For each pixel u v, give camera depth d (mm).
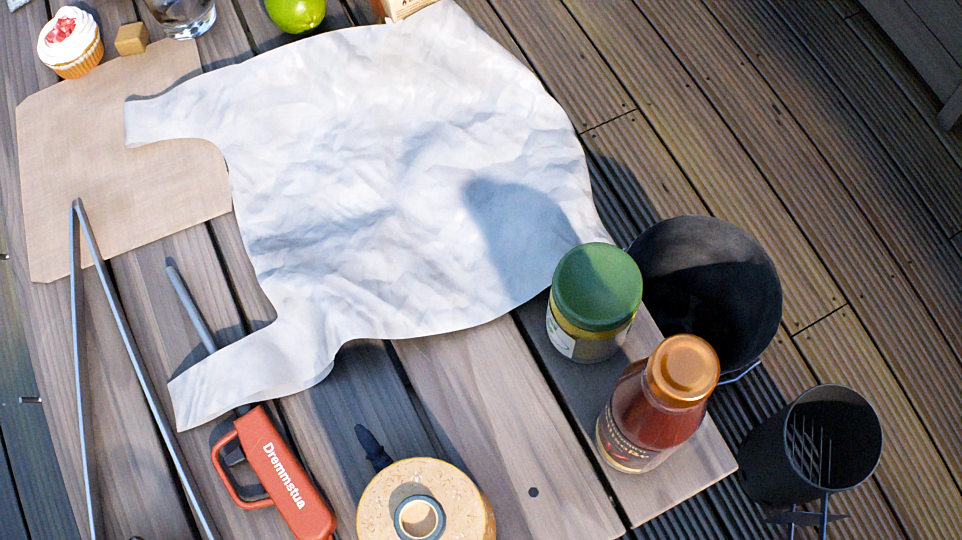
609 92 1684
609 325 512
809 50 1712
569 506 555
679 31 1742
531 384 592
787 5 1766
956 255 1493
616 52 1725
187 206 663
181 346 617
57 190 678
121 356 616
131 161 685
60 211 669
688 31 1741
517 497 559
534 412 583
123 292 639
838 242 1521
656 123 1647
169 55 731
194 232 657
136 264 648
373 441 504
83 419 579
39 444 1438
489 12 1787
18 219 673
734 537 1312
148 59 731
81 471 579
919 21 1540
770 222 1547
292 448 584
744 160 1605
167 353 615
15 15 778
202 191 668
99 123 705
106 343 621
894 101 1647
